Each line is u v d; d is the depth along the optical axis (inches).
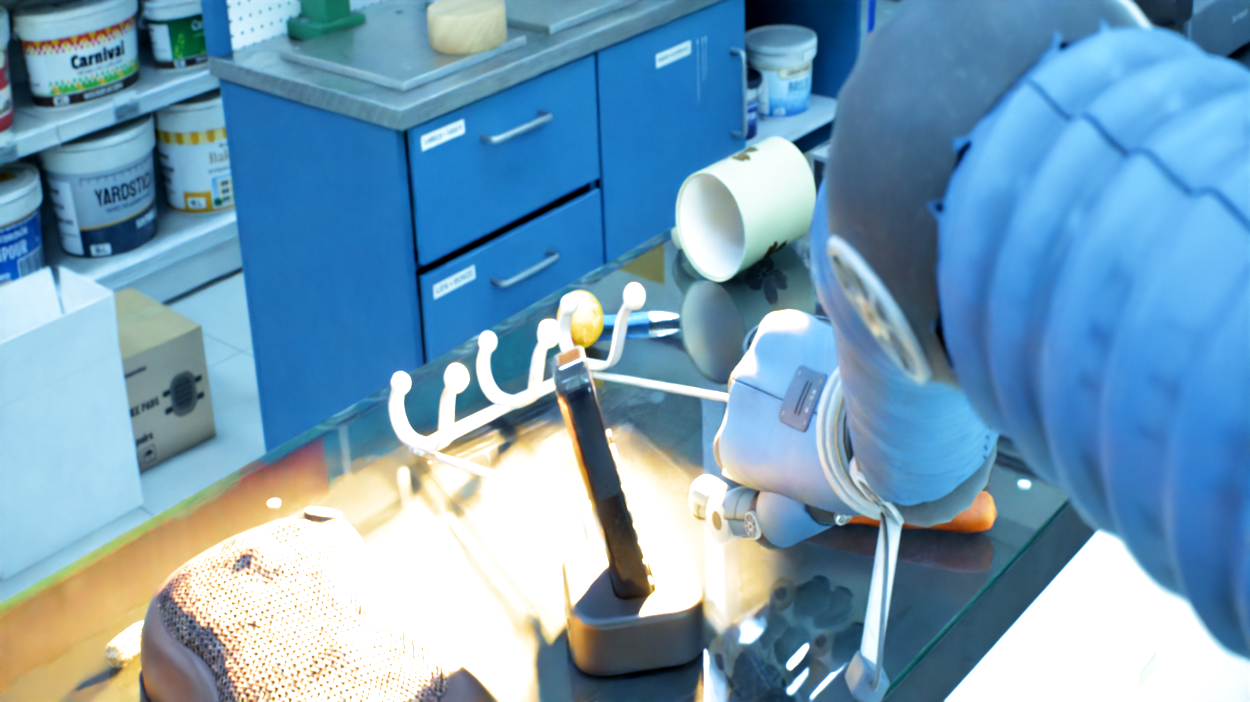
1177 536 13.63
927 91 17.24
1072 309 14.71
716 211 66.88
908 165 17.29
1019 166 15.95
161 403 145.58
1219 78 15.51
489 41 118.90
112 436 136.91
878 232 17.71
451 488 52.59
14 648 45.97
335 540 42.35
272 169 123.56
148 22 176.28
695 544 49.05
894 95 17.56
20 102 171.06
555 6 129.15
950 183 16.85
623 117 130.41
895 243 17.54
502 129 119.53
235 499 52.62
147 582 48.63
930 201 17.16
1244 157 13.91
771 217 63.83
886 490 32.94
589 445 41.52
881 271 17.85
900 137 17.33
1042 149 15.81
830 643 44.45
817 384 39.93
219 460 146.88
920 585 46.62
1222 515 13.23
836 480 37.39
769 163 64.57
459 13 118.49
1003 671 50.84
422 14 129.06
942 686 44.47
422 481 53.06
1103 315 14.50
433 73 115.42
